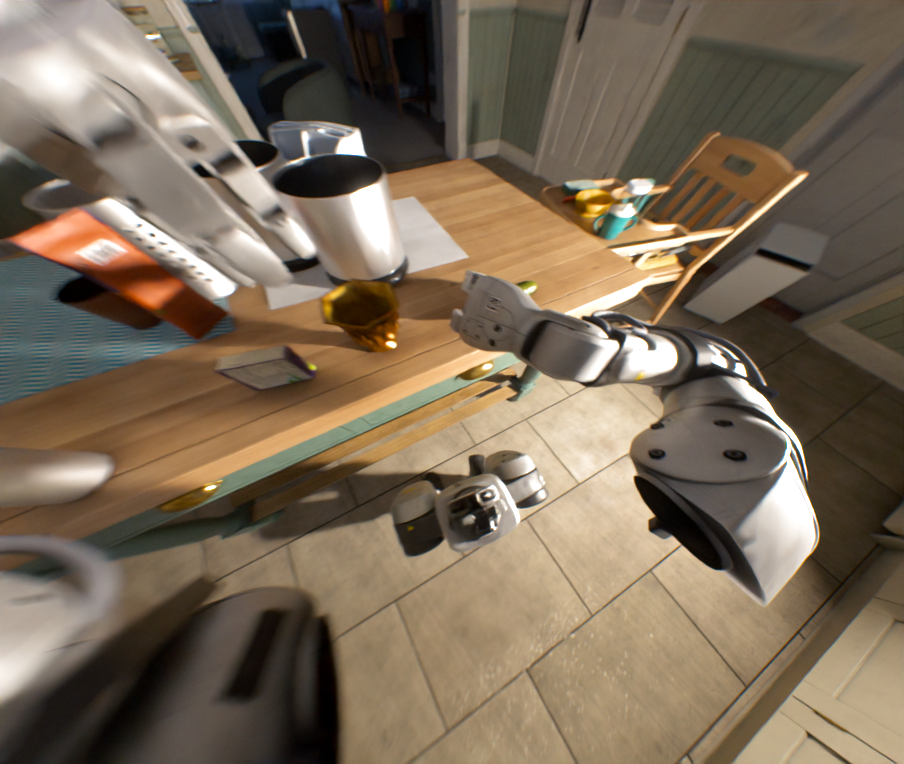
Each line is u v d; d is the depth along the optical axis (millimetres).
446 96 2407
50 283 487
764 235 1378
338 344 419
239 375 328
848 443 1220
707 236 880
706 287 1545
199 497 429
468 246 556
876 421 1278
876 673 690
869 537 1026
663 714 787
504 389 1135
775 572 111
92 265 283
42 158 110
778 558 112
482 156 2832
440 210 631
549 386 1370
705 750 750
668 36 1434
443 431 1241
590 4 1633
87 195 361
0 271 505
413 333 431
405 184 699
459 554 992
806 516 124
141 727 77
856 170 1255
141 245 357
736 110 1363
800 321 1556
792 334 1562
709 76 1380
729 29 1261
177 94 115
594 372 195
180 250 391
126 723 79
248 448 334
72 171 119
